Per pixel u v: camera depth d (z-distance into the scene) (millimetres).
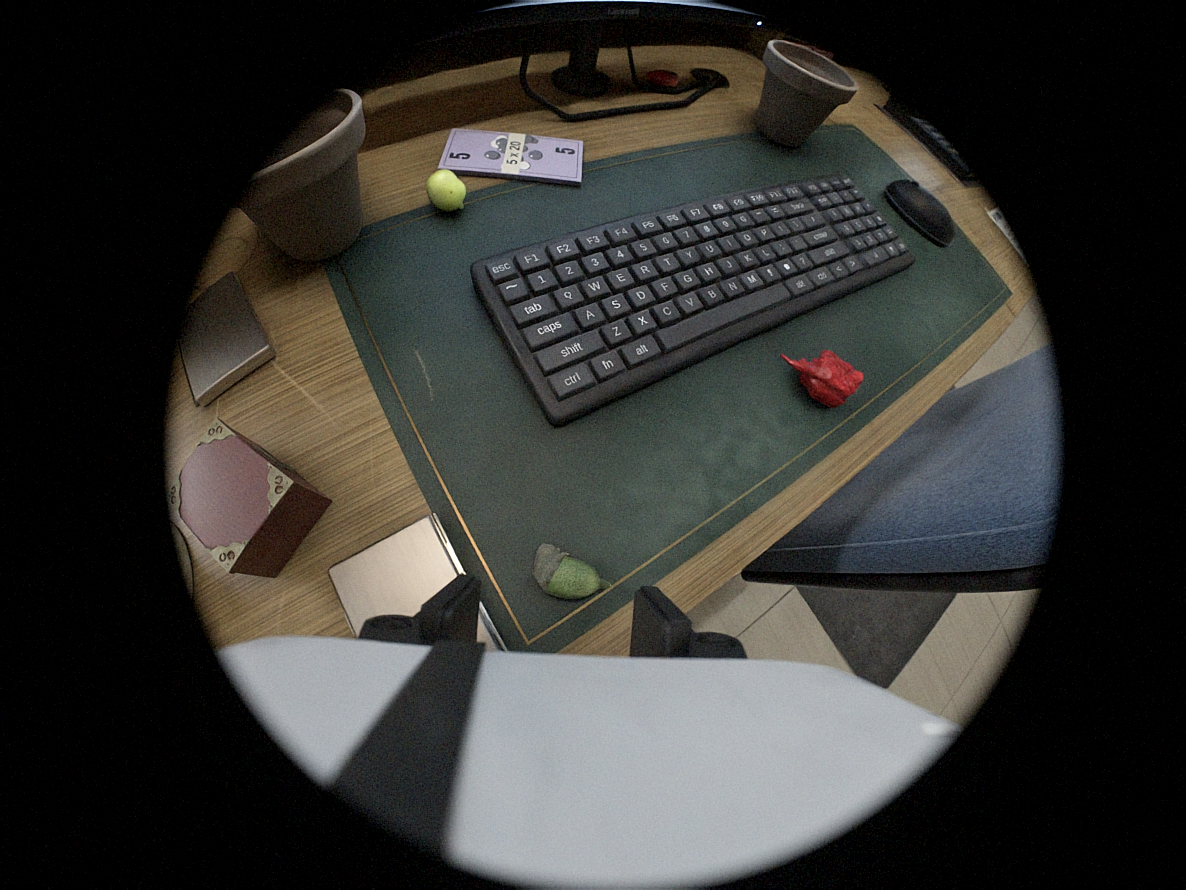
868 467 435
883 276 365
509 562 223
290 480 176
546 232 315
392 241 287
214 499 166
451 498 229
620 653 216
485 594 215
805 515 266
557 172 336
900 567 262
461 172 321
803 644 980
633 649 124
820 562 340
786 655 963
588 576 208
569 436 256
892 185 427
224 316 230
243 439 182
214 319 227
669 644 94
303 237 237
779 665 59
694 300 288
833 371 276
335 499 217
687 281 293
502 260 266
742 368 300
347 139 201
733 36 548
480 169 322
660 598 115
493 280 261
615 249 288
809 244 339
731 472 267
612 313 270
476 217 309
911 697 972
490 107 368
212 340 222
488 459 241
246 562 167
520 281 263
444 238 296
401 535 207
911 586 277
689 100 424
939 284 397
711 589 238
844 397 280
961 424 372
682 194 362
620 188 350
